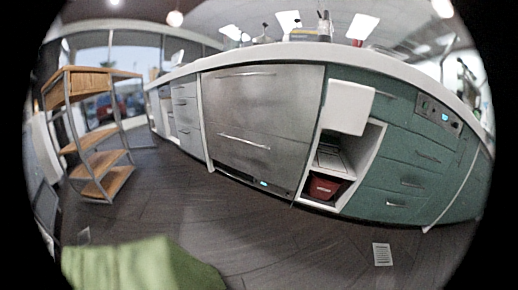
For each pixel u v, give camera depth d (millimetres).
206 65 526
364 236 380
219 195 703
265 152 569
